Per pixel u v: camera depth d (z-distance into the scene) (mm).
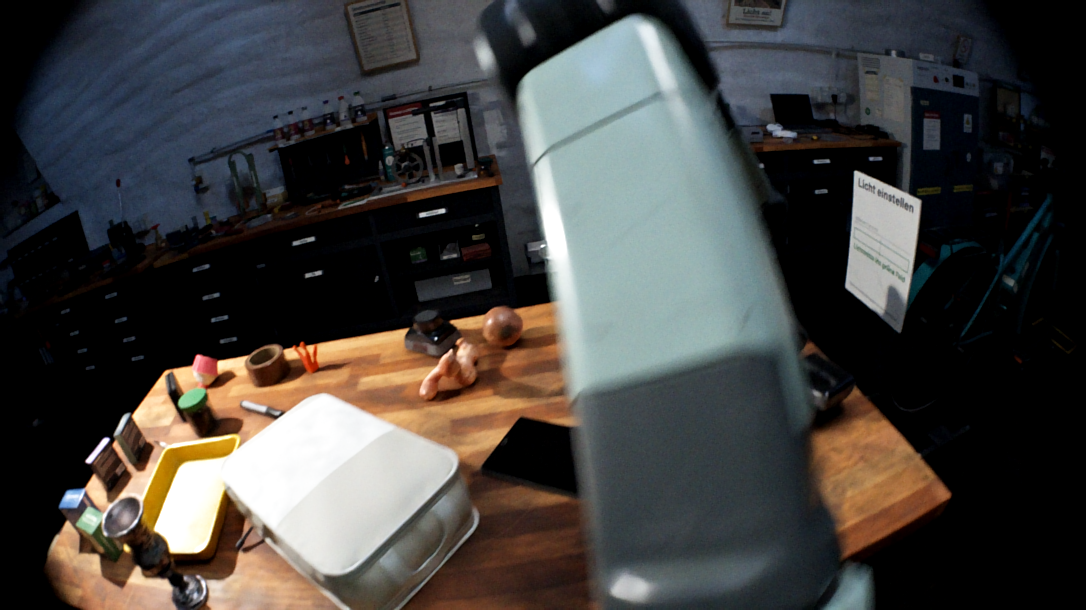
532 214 3192
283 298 2437
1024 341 1537
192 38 2009
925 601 889
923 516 436
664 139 163
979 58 2651
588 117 184
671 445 143
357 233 2343
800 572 111
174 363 2516
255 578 509
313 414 647
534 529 568
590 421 161
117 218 2719
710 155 157
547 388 825
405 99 2711
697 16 2536
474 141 2795
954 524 1070
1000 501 1038
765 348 135
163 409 893
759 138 2428
